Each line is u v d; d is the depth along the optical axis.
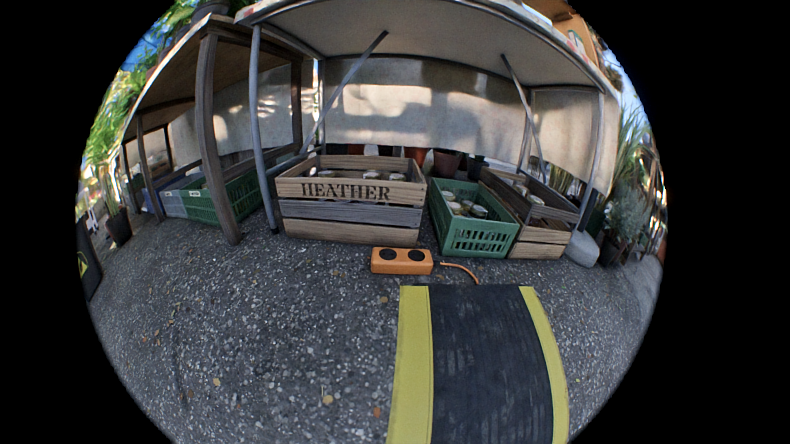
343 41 0.476
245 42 0.282
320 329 0.307
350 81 0.755
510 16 0.119
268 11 0.177
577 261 0.400
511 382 0.175
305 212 0.492
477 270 0.442
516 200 0.442
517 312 0.306
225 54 0.330
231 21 0.158
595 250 0.351
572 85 0.229
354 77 0.744
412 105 0.805
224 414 0.108
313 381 0.217
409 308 0.353
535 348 0.216
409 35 0.406
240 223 0.613
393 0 0.203
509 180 1.310
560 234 0.387
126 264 0.265
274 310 0.330
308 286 0.396
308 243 0.531
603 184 0.259
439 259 0.485
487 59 0.440
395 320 0.331
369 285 0.408
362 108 0.861
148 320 0.173
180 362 0.148
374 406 0.186
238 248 0.488
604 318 0.165
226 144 1.016
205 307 0.290
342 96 0.803
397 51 0.579
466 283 0.406
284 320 0.313
